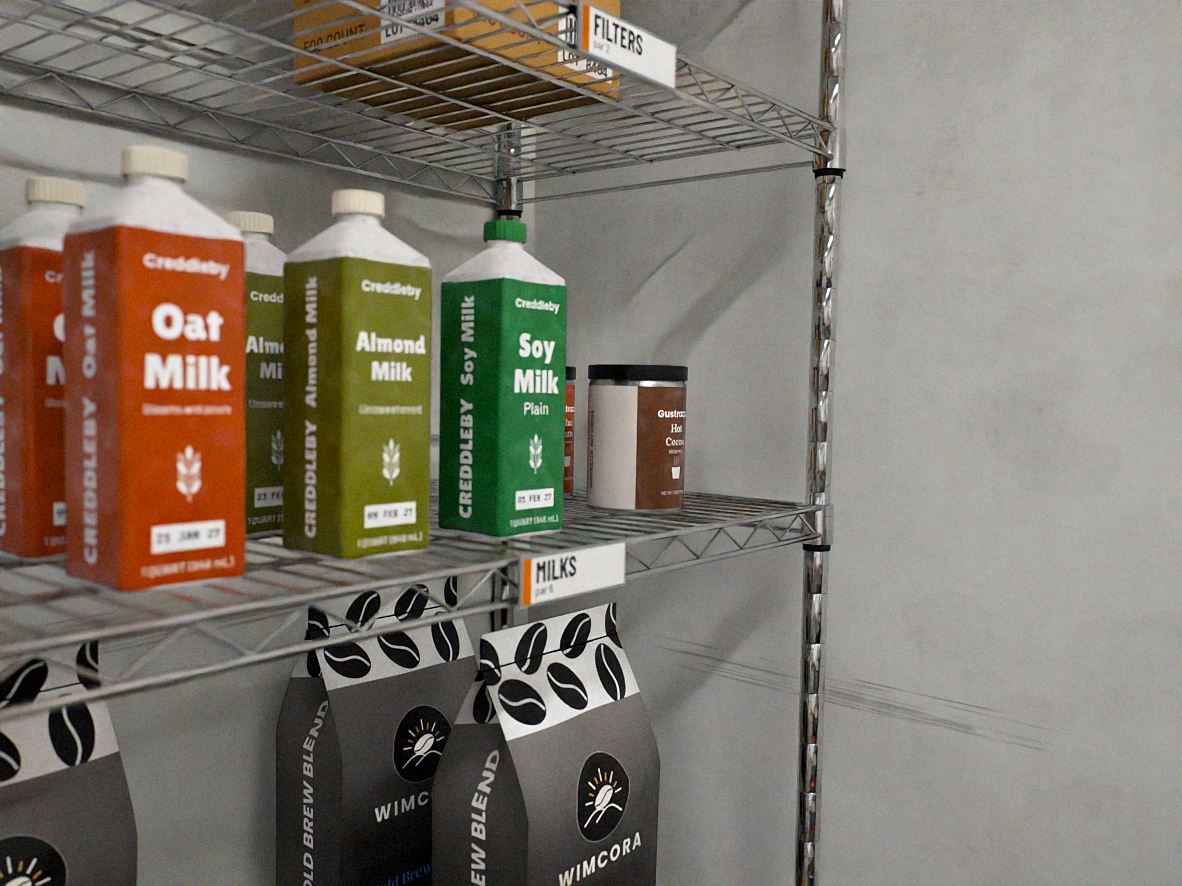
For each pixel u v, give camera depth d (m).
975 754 1.011
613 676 0.942
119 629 0.469
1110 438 0.927
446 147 1.221
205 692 1.012
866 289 1.065
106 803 0.760
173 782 0.990
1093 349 0.933
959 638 1.017
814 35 1.093
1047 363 0.958
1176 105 0.887
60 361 0.637
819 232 1.014
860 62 1.062
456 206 1.239
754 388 1.151
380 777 0.960
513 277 0.749
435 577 0.619
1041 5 0.952
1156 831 0.915
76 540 0.566
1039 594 0.969
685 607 1.219
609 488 0.917
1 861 0.696
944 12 1.007
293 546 0.677
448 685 1.038
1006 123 0.974
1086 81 0.930
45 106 0.869
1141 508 0.913
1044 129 0.954
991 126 0.983
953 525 1.017
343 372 0.637
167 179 0.562
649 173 1.231
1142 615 0.916
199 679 1.006
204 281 0.557
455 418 0.778
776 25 1.120
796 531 1.051
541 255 1.342
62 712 0.765
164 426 0.544
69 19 0.881
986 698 1.003
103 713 0.787
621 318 1.264
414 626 0.608
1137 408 0.913
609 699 0.925
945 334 1.016
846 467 1.085
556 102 0.927
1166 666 0.906
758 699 1.161
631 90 1.244
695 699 1.214
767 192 1.133
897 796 1.063
